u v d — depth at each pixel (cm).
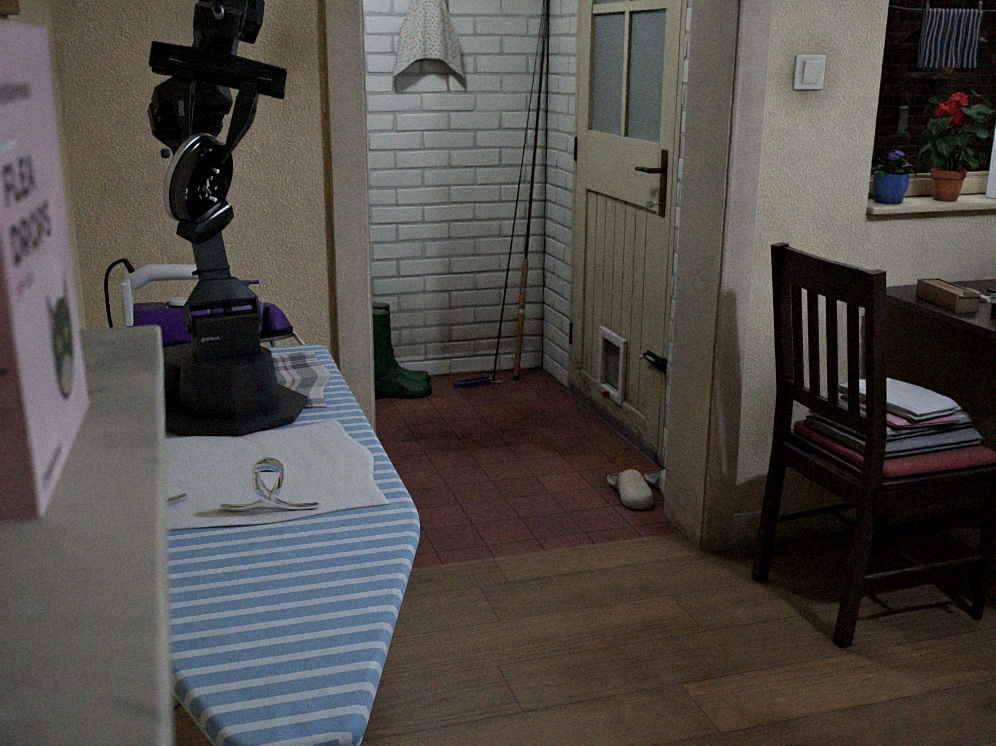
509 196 453.1
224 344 147.5
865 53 277.2
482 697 236.4
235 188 240.4
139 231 236.9
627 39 366.7
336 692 86.4
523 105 443.9
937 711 232.3
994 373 320.3
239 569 106.7
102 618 23.2
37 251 29.5
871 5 273.8
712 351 289.4
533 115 446.2
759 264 285.8
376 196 436.6
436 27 417.7
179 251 240.7
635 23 362.8
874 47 277.5
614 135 382.6
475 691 238.5
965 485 254.7
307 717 83.2
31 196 29.2
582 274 423.4
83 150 228.9
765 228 283.2
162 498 29.7
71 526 27.6
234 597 101.2
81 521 27.9
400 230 443.6
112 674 21.1
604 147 391.9
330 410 153.4
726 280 282.5
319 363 175.3
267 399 148.6
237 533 114.5
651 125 357.3
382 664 91.9
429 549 305.8
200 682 87.7
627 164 373.6
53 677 21.0
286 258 248.2
